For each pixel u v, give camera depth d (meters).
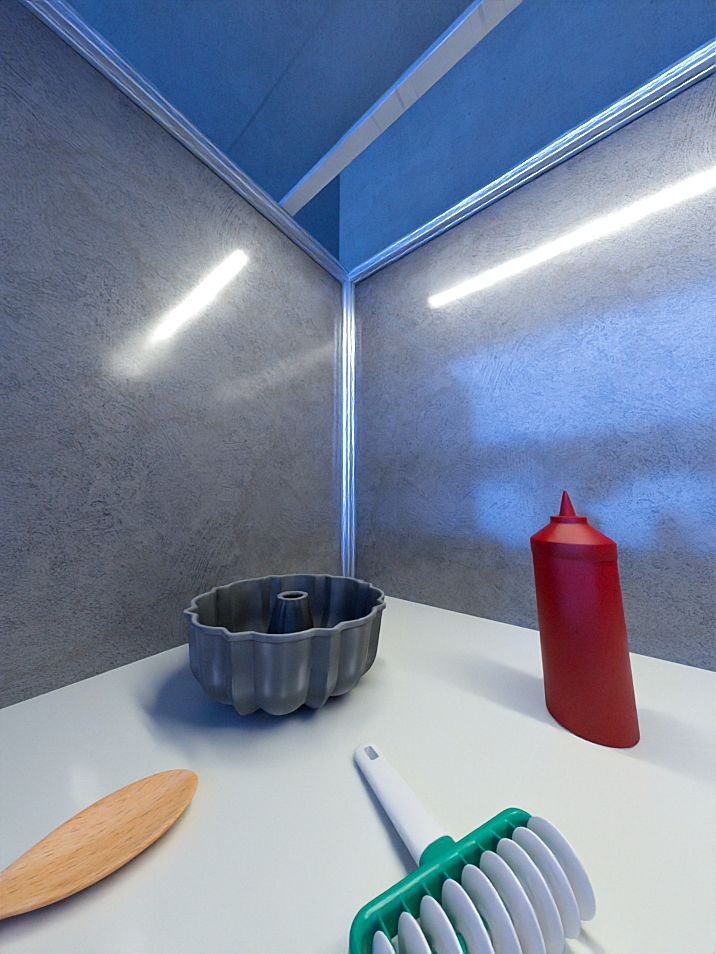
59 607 0.367
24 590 0.346
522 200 0.617
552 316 0.558
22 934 0.155
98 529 0.403
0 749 0.271
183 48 0.879
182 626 0.471
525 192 0.615
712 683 0.366
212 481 0.531
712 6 0.497
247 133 1.083
